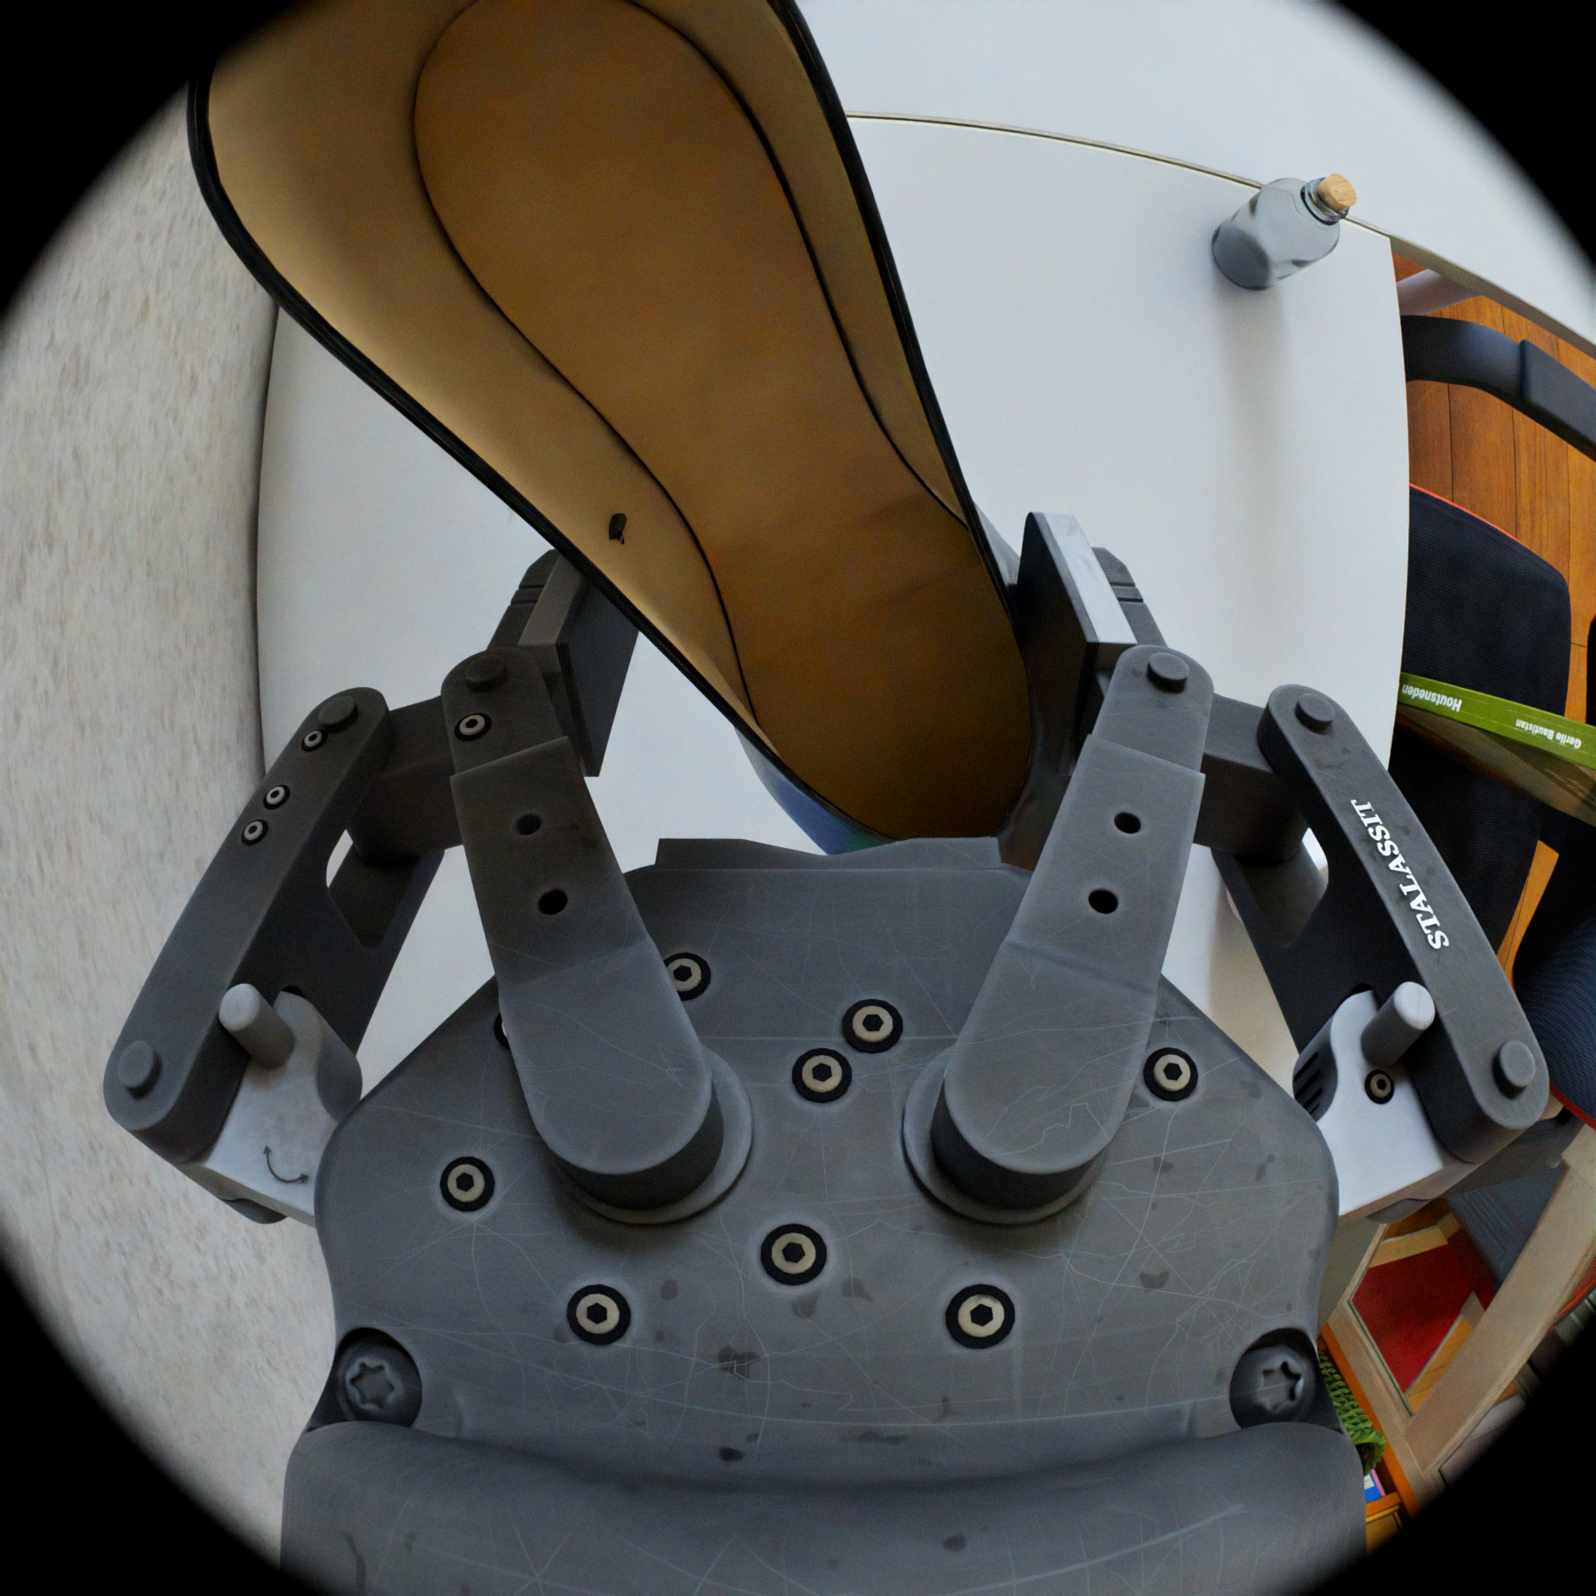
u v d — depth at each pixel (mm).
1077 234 313
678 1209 51
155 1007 60
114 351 222
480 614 365
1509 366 304
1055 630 111
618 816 386
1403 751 588
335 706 87
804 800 156
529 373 106
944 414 339
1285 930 89
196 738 333
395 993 415
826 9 283
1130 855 66
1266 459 335
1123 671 91
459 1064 60
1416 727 495
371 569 361
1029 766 151
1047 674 117
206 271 265
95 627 251
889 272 71
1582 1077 422
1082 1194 52
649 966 57
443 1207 51
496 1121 57
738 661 180
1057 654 111
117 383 230
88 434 221
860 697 184
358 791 84
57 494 212
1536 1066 52
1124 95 290
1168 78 284
